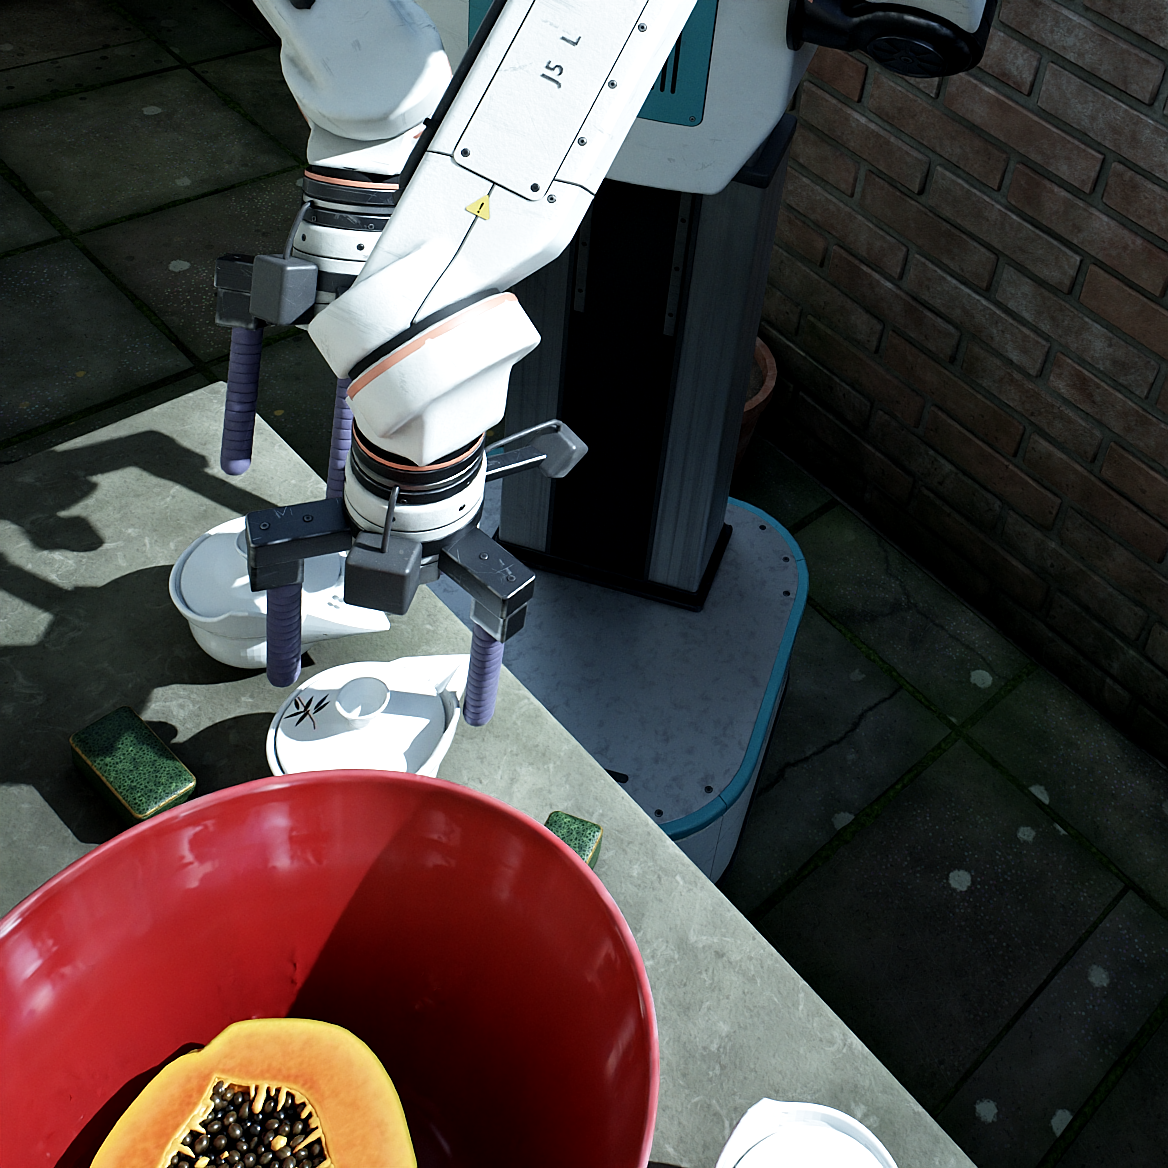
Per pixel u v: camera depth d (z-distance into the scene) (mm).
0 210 2472
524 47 690
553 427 831
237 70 2927
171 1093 665
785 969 815
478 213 685
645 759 1581
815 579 2168
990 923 1794
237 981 710
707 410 1582
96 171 2599
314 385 2287
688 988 797
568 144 689
